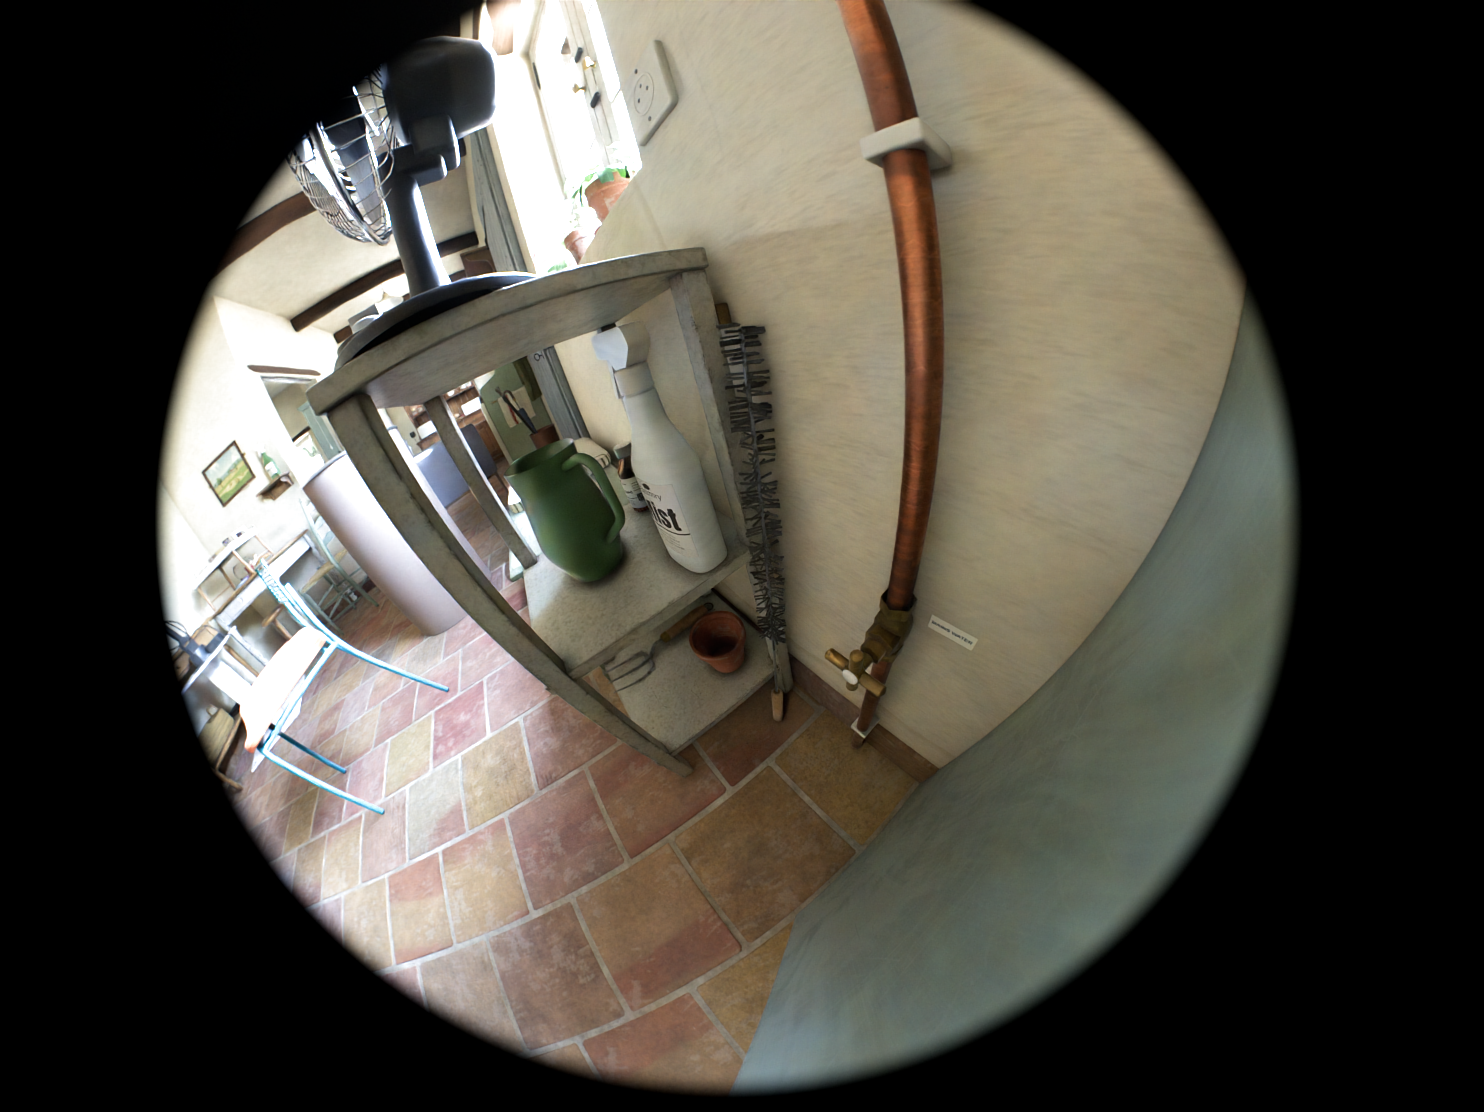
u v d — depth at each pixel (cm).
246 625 80.9
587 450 92.4
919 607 27.2
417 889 27.4
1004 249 9.1
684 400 43.9
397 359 12.6
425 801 47.7
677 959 24.6
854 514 28.9
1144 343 6.1
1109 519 10.7
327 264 94.8
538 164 56.9
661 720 53.5
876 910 12.7
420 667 92.3
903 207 9.1
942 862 11.7
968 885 7.5
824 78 8.1
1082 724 8.6
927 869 12.6
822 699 59.4
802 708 62.3
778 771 52.2
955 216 9.8
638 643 70.5
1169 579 6.3
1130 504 9.4
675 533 35.3
